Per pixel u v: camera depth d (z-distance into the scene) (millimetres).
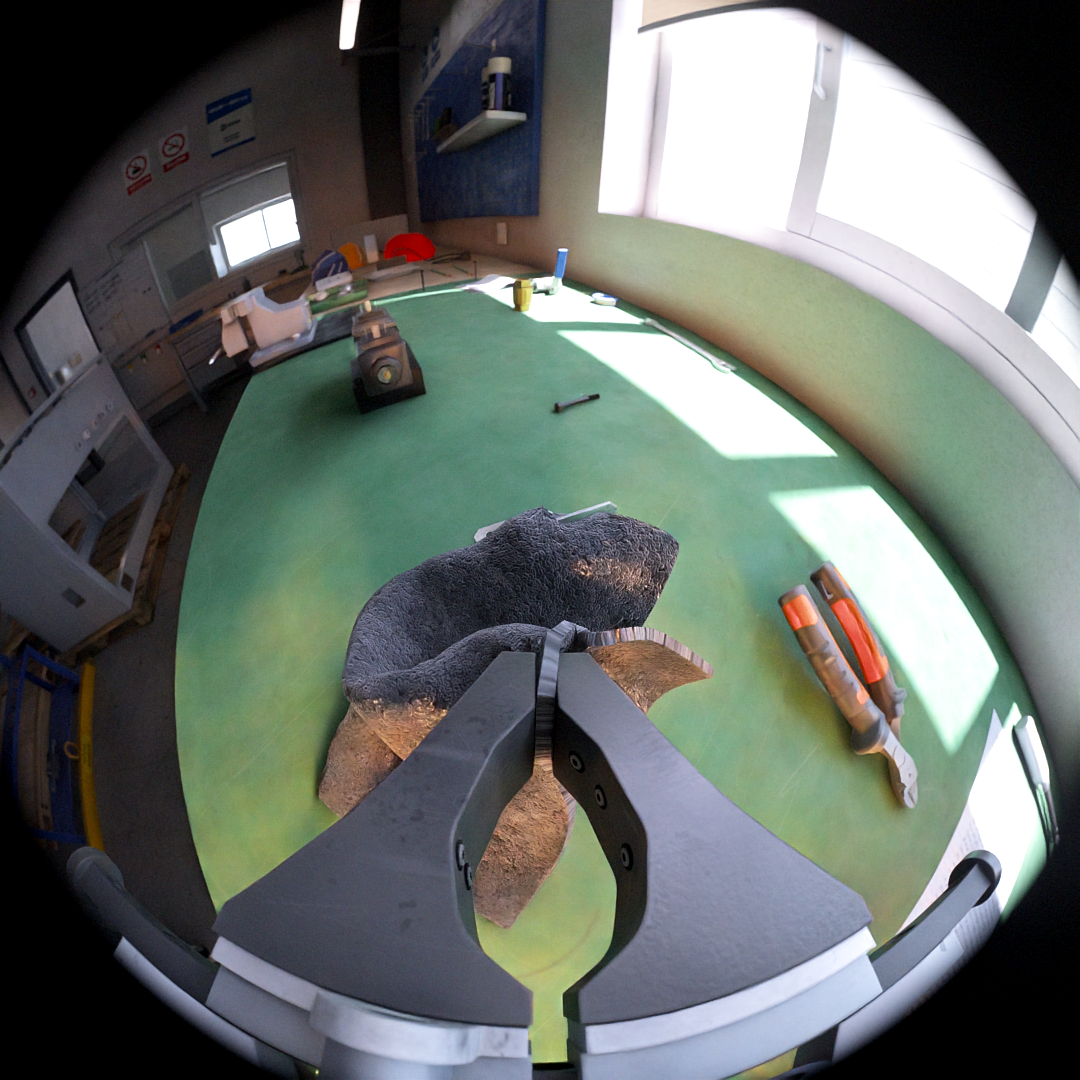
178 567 1116
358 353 236
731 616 189
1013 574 147
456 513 231
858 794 114
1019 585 138
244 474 258
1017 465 123
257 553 205
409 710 91
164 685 781
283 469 260
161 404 1956
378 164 1443
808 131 162
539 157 551
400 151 1422
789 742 141
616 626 129
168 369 1798
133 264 811
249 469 262
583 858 114
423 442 278
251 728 134
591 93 305
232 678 149
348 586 194
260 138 794
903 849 80
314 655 166
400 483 248
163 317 1379
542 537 123
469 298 578
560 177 551
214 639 161
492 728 60
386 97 935
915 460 260
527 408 311
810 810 115
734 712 155
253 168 1014
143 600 893
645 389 347
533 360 379
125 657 790
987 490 171
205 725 127
